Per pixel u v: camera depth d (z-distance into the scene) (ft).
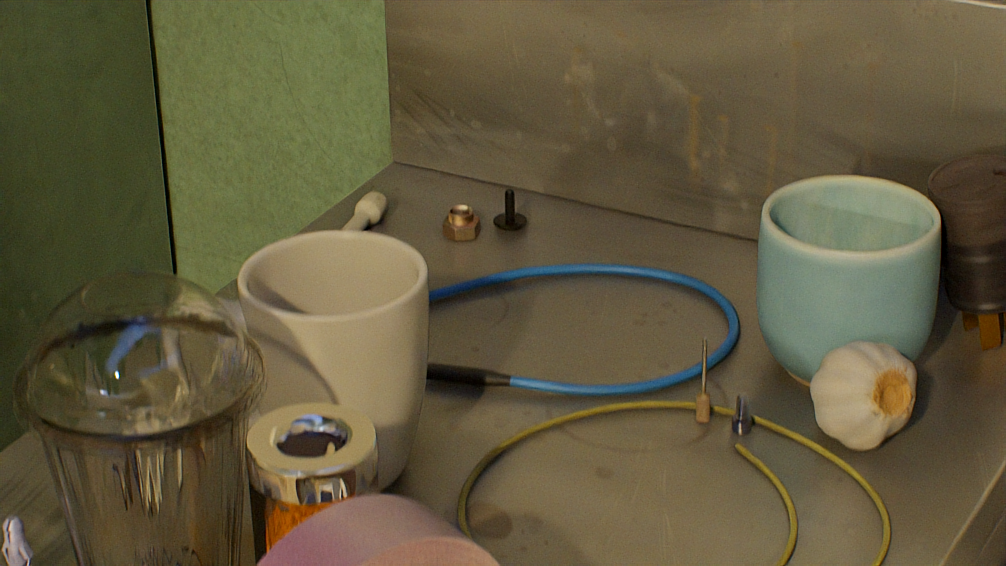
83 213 4.482
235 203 4.671
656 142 4.022
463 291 3.848
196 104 4.604
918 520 3.223
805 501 3.272
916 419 3.467
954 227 3.514
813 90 3.821
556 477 3.342
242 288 3.171
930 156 3.766
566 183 4.159
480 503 3.284
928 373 3.590
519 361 3.649
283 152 4.545
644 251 3.986
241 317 3.184
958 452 3.381
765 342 3.576
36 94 4.269
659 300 3.824
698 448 3.405
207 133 4.624
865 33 3.727
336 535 2.586
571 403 3.529
